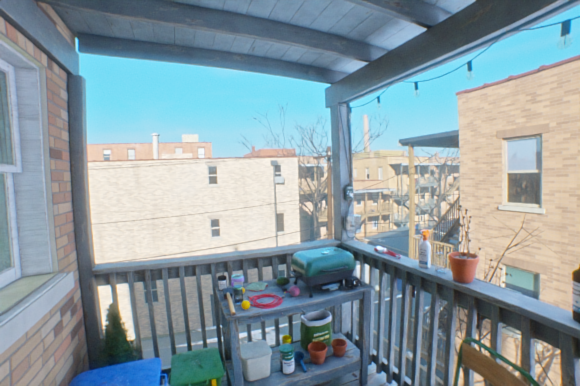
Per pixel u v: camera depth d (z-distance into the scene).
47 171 1.465
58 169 1.569
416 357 1.692
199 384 1.599
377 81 1.924
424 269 1.638
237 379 1.664
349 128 2.463
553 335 1.046
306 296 1.888
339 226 2.502
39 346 1.255
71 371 1.555
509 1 1.082
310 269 1.852
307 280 1.868
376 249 2.093
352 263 1.967
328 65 2.421
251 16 1.656
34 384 1.216
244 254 2.173
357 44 1.940
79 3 1.323
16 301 1.123
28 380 1.176
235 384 1.660
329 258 1.924
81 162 1.762
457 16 1.297
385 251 2.047
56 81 1.563
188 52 2.060
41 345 1.271
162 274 1.983
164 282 1.988
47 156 1.462
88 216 1.805
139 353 1.928
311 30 1.806
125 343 1.630
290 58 2.298
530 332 1.087
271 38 1.708
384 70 1.846
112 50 1.864
